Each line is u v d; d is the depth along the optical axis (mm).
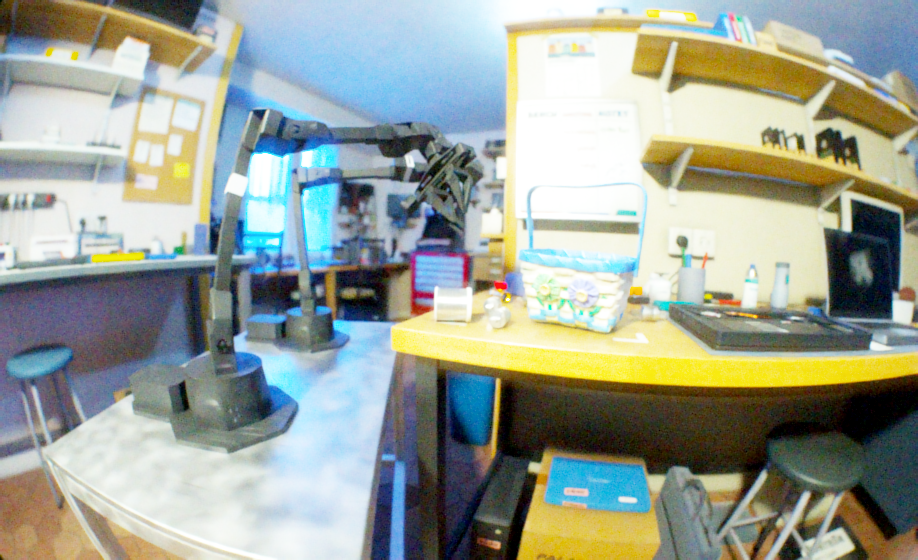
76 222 656
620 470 770
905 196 329
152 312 1103
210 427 314
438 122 3353
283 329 762
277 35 1481
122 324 934
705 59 686
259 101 2018
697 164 817
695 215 879
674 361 334
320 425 397
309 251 3056
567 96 992
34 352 343
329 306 2639
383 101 2763
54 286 374
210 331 330
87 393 699
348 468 314
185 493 199
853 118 525
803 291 731
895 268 408
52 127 379
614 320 439
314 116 2512
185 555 153
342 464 319
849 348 244
